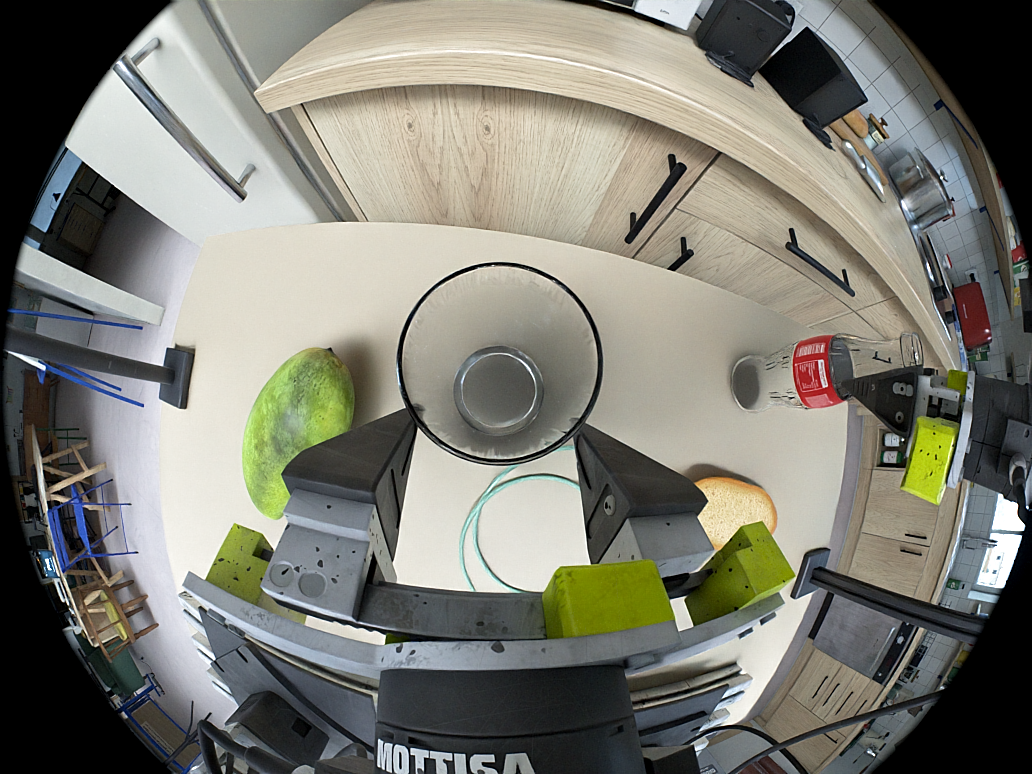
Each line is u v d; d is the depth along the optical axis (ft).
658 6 0.487
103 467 2.228
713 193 0.978
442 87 0.707
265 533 0.629
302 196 1.272
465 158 1.091
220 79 0.330
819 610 3.406
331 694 0.446
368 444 0.270
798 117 0.639
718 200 1.005
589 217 1.394
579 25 0.553
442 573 0.669
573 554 0.700
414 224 0.759
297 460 0.213
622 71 0.514
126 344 2.789
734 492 0.683
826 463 0.798
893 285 0.707
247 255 0.708
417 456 0.698
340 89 0.562
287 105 0.560
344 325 0.715
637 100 0.583
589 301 0.771
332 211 1.671
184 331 0.656
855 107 0.366
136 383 2.782
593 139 0.895
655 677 0.665
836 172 0.605
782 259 1.187
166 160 0.536
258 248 0.713
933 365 1.095
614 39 0.551
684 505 0.241
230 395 0.661
